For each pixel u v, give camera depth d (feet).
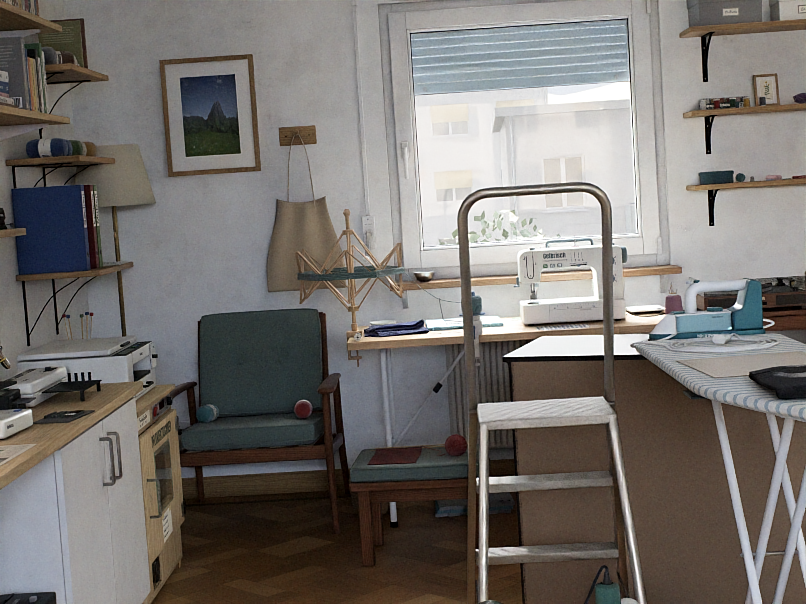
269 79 19.421
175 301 19.716
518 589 14.481
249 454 17.344
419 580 15.040
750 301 11.117
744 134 19.341
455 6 19.356
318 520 18.072
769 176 19.110
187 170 19.485
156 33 19.401
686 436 12.180
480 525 9.918
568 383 12.489
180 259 19.664
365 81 19.394
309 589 14.965
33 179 17.425
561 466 12.588
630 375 12.292
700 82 19.293
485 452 10.016
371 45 19.350
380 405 19.778
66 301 18.601
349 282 17.050
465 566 15.472
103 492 12.561
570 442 12.537
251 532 17.660
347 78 19.396
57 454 11.272
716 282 11.224
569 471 12.568
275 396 18.753
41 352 14.724
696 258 19.502
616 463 9.970
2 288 15.931
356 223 19.565
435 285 19.122
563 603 12.712
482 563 9.854
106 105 19.502
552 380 12.536
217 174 19.550
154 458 14.790
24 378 12.977
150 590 14.226
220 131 19.429
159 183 19.579
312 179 19.526
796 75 19.257
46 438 10.928
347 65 19.380
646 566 12.417
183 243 19.643
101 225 19.647
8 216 16.318
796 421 11.852
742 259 19.489
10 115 13.914
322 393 17.091
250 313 19.114
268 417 18.416
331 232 19.370
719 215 19.444
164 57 19.427
